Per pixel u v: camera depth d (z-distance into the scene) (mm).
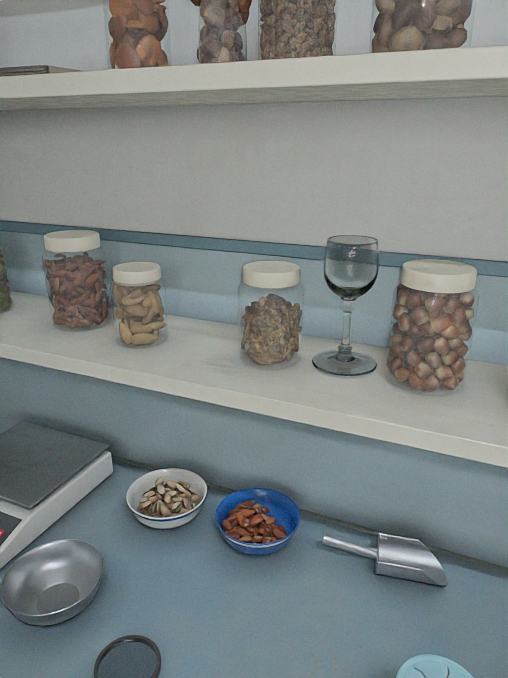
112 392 937
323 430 781
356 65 416
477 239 607
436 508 747
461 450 488
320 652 611
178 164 732
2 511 770
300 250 696
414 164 608
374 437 521
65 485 824
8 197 883
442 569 724
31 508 773
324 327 724
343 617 655
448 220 613
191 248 770
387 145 613
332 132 633
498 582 706
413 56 398
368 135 618
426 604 673
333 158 643
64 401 999
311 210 676
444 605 672
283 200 687
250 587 699
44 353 680
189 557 749
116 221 809
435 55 392
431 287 525
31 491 789
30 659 603
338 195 656
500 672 588
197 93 503
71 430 1019
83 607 641
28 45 768
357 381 597
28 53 772
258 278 591
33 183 851
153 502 817
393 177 622
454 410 533
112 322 788
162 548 766
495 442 477
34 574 700
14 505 779
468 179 590
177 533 795
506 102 551
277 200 691
